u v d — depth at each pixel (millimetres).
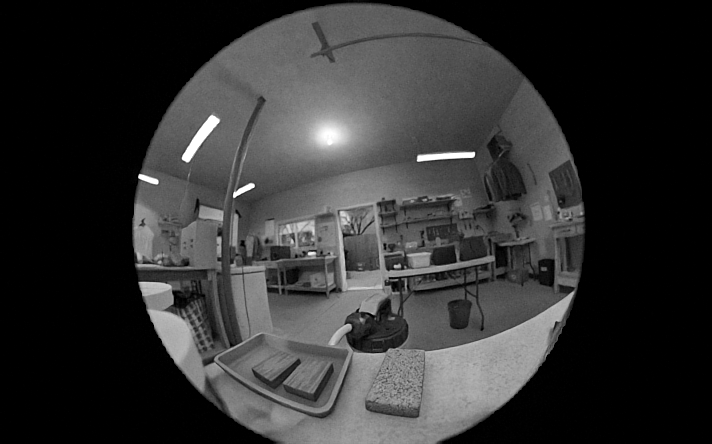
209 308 1010
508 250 1996
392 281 2988
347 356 179
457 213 2845
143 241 753
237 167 1050
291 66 922
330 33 610
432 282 2350
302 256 3521
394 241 3161
